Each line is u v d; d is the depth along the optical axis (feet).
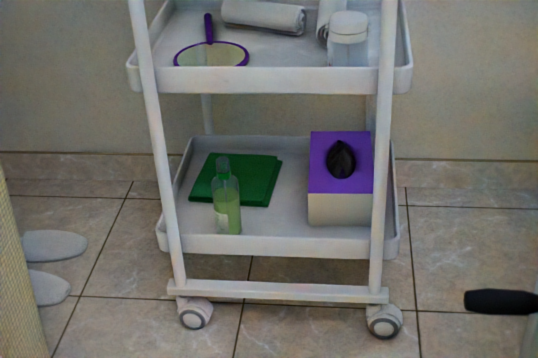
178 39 3.981
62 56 5.133
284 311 4.403
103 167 5.643
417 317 4.304
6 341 3.348
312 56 3.704
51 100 5.362
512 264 4.653
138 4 3.165
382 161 3.495
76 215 5.345
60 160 5.650
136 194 5.534
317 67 3.315
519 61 4.765
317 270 4.700
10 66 5.229
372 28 3.972
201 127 5.353
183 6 4.366
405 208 5.212
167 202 3.799
